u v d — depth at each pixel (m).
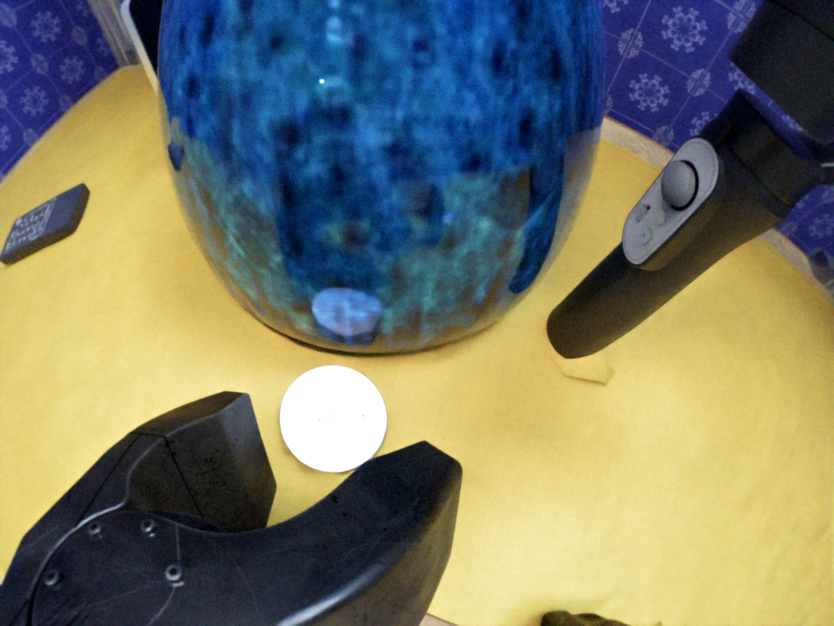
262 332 0.194
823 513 0.138
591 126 0.102
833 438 0.170
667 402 0.188
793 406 0.187
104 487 0.058
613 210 0.255
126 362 0.177
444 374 0.191
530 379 0.192
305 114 0.074
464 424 0.180
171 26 0.062
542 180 0.103
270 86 0.068
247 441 0.129
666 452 0.174
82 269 0.203
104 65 0.349
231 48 0.061
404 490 0.081
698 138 0.071
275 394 0.180
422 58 0.065
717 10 0.146
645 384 0.193
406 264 0.113
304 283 0.121
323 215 0.096
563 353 0.193
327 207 0.094
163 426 0.091
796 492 0.151
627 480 0.167
